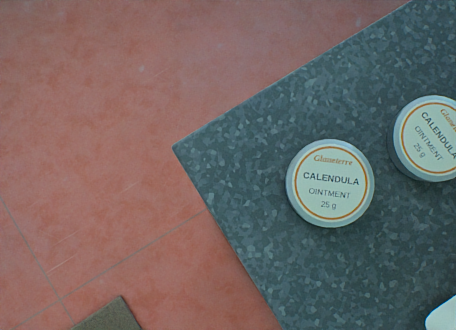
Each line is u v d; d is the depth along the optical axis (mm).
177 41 1222
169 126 1202
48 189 1181
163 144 1197
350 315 364
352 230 370
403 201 373
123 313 1148
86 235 1173
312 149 352
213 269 1173
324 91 379
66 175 1185
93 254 1169
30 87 1203
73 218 1176
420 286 367
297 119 376
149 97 1207
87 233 1173
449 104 358
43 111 1198
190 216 1183
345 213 349
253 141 374
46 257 1166
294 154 374
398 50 383
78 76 1208
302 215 349
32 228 1171
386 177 374
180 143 373
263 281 365
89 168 1188
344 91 379
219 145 373
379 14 1241
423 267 368
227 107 1210
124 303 1153
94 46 1216
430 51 384
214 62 1219
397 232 370
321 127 376
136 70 1213
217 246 1178
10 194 1177
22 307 1154
